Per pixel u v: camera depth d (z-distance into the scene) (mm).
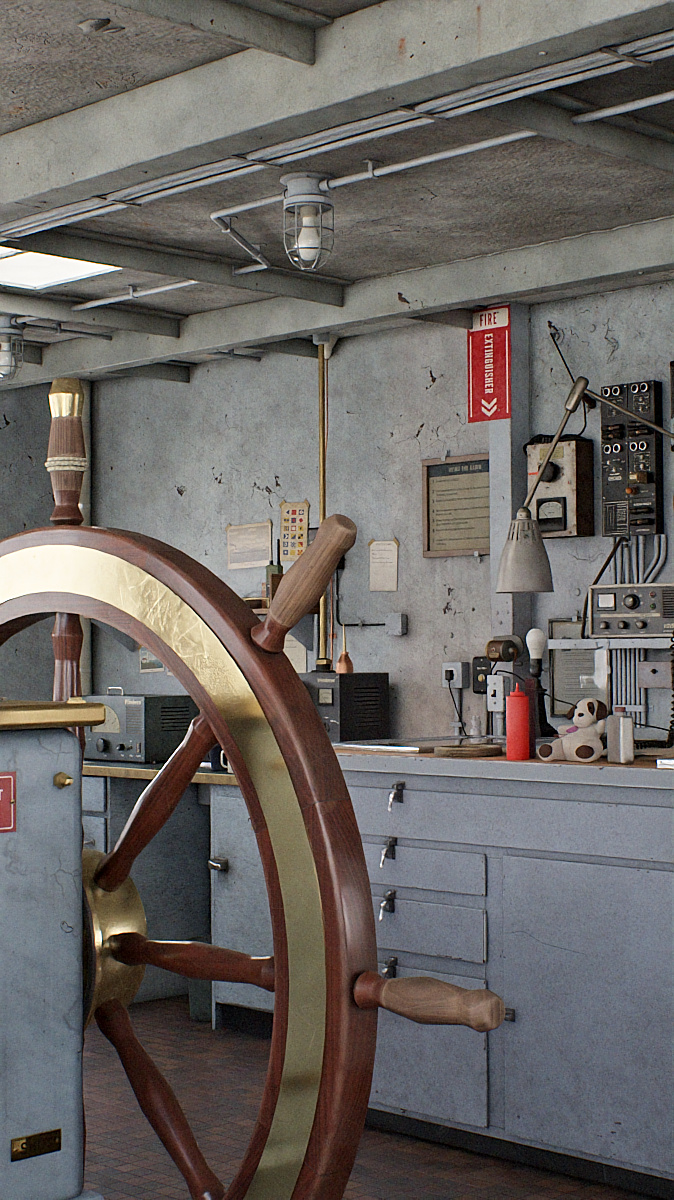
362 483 6434
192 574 1666
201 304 5862
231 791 6184
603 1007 4361
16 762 1541
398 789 4839
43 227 4265
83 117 3711
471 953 4660
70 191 3805
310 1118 1530
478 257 5157
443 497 6157
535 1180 4447
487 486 6021
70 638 1800
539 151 4079
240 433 6889
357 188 4396
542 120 3680
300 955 1542
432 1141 4805
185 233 4859
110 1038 1739
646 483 5507
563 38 2869
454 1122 4705
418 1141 4806
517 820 4560
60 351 6536
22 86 3583
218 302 5830
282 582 1572
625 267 4800
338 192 4434
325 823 1530
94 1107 5186
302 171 4236
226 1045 5985
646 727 5570
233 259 5166
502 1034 4597
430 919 4761
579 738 4523
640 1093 4282
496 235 4909
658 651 5543
